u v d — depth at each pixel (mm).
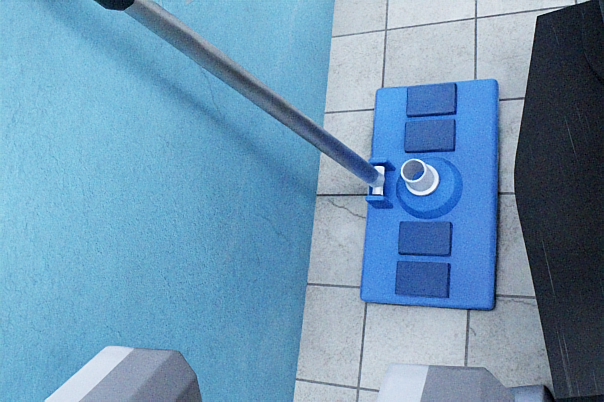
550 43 935
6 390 680
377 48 1280
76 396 61
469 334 1011
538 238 855
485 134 1075
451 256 1037
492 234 1016
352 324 1119
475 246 1022
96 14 825
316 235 1214
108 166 821
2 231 693
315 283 1182
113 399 59
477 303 991
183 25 787
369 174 1072
